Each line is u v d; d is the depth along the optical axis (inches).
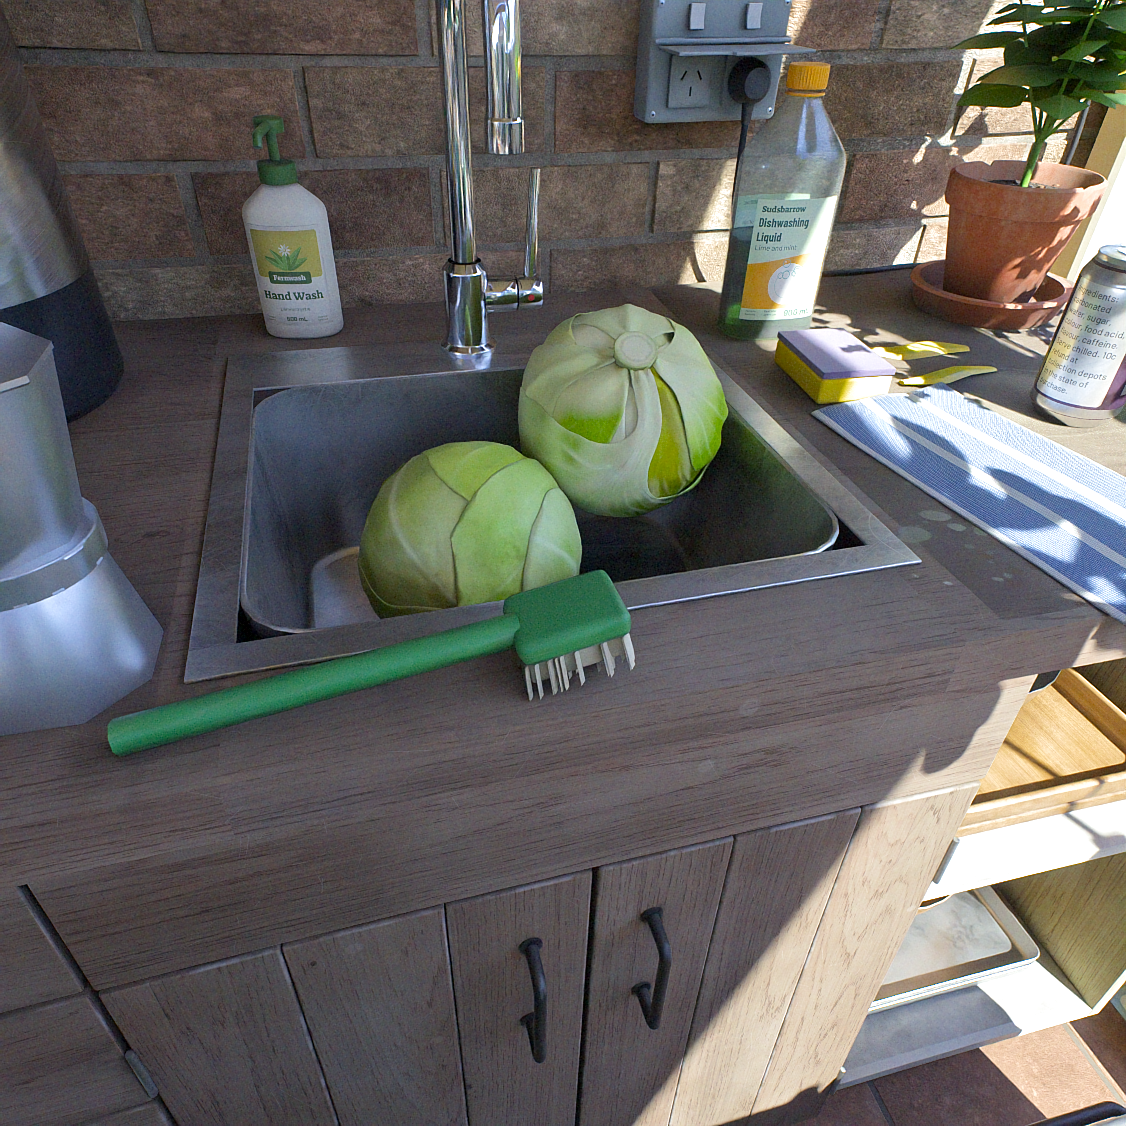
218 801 14.92
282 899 18.99
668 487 26.02
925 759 22.94
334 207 32.77
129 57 28.65
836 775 22.23
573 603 16.28
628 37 32.08
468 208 27.55
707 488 29.27
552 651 15.74
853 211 38.76
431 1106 27.47
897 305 35.72
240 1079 23.13
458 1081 26.95
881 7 34.09
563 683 16.46
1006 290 33.39
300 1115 25.32
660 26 30.59
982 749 23.41
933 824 25.30
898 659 17.88
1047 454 24.82
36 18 27.40
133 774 14.85
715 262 38.38
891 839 25.17
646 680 16.97
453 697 16.48
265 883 18.49
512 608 16.47
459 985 23.44
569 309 34.75
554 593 16.60
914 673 18.35
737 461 26.95
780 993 29.78
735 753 20.41
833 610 18.93
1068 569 20.26
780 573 19.84
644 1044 29.23
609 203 35.51
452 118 25.91
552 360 25.08
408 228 33.94
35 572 14.21
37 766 14.97
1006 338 32.74
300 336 31.26
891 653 17.79
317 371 28.82
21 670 15.03
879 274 39.17
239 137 30.63
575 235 35.91
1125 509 22.44
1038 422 26.85
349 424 28.99
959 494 22.99
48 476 13.92
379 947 21.22
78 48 28.12
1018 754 34.80
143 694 16.42
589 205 35.33
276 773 14.90
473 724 15.91
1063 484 23.49
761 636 18.15
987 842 32.96
